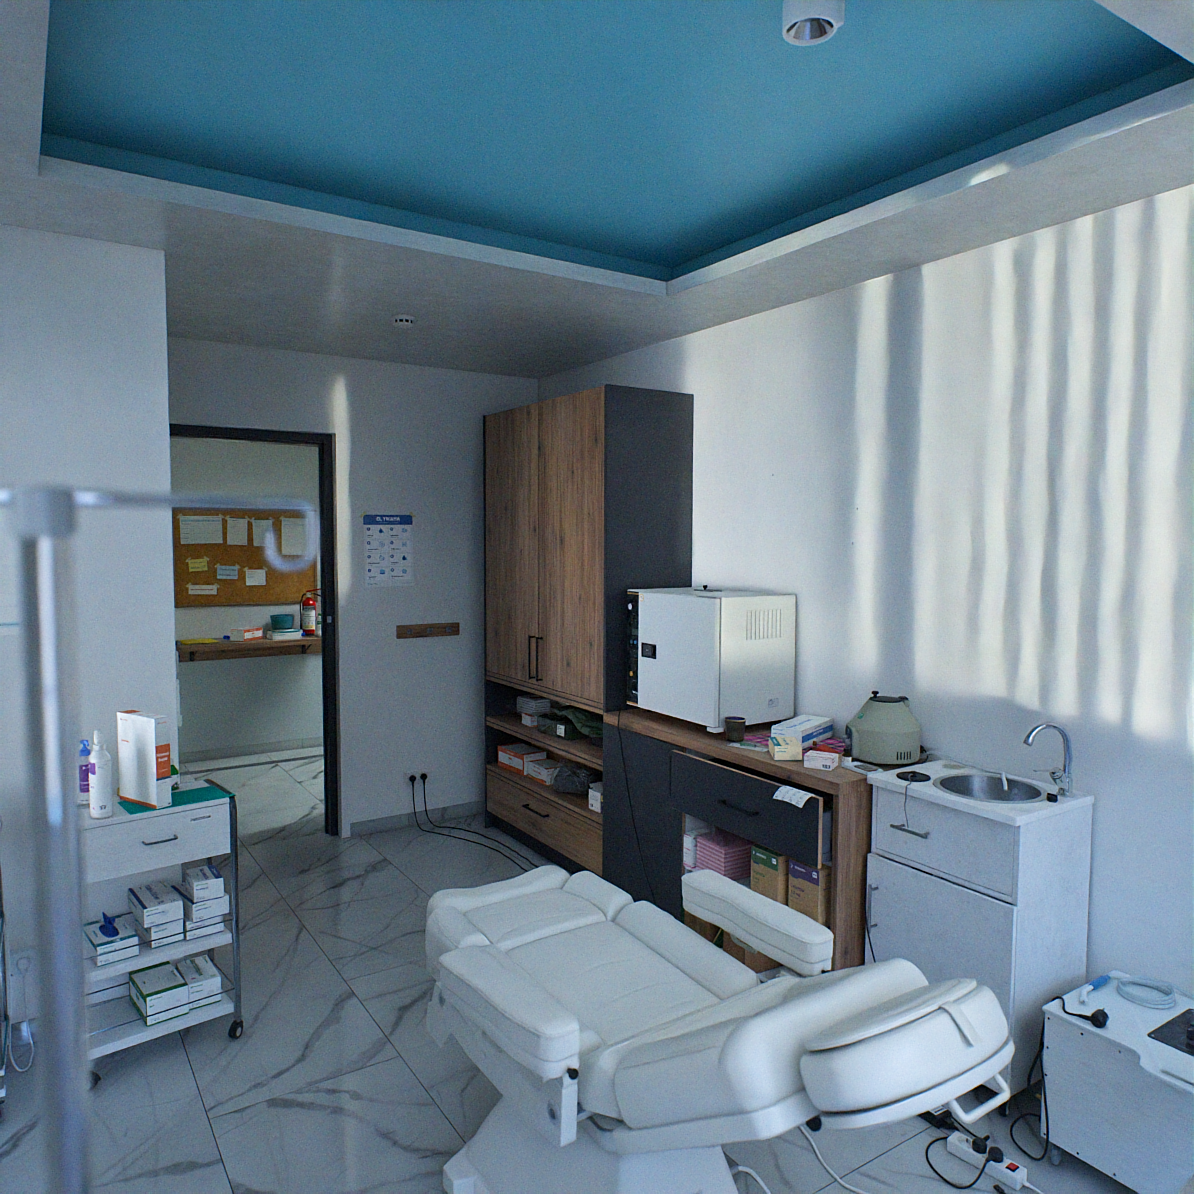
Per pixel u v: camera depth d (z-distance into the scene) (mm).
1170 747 2617
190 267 3341
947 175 2600
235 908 3067
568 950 2336
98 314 3046
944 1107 2670
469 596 5492
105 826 2791
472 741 5560
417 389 5231
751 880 3313
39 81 1976
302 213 2896
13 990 3022
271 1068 2911
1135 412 2668
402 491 5217
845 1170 2452
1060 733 2770
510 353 4880
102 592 3100
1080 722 2837
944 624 3241
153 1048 3022
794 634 3840
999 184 2528
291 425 4849
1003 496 3032
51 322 2973
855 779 3035
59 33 2088
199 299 3792
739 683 3680
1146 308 2633
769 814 3178
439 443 5326
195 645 6435
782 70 2240
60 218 2830
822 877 3070
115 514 3108
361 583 5113
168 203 2699
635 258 3753
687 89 2337
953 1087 1373
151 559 3179
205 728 6895
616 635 4206
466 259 3231
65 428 3012
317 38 2105
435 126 2554
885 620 3461
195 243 3067
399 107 2442
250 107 2445
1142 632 2672
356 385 5032
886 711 3220
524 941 2413
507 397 5557
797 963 2151
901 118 2493
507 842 5076
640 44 2125
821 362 3690
